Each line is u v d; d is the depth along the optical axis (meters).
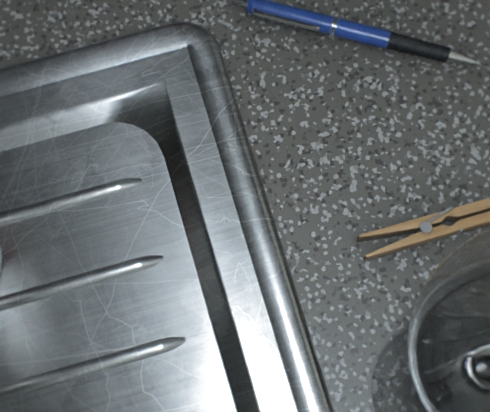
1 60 0.514
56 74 0.507
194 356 0.468
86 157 0.500
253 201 0.483
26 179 0.497
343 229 0.482
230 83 0.507
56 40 0.517
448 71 0.508
